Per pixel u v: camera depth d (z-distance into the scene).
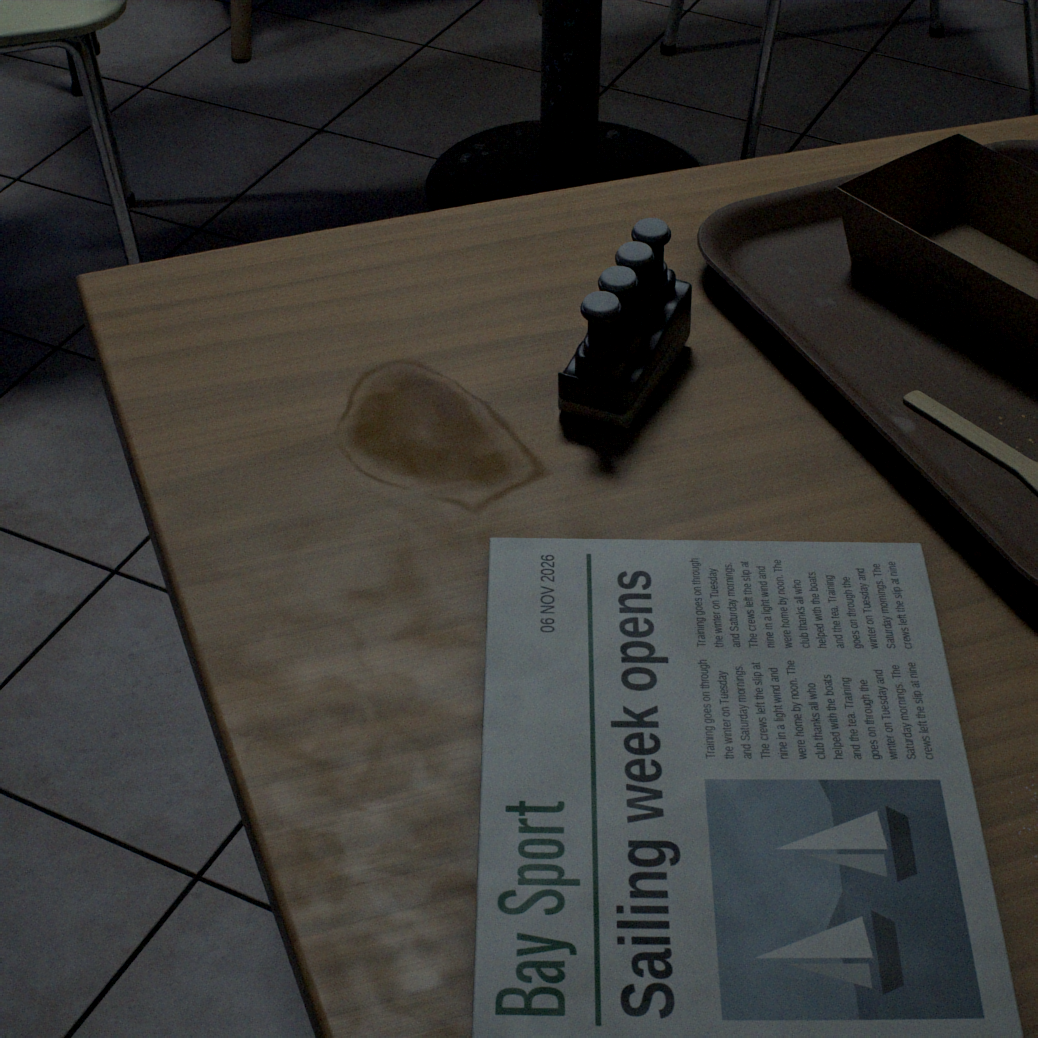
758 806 0.787
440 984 0.726
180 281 1.097
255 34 3.017
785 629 0.868
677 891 0.753
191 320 1.066
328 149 2.730
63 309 2.415
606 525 0.934
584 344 0.972
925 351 1.043
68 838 1.750
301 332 1.058
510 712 0.828
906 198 1.123
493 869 0.761
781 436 0.989
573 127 2.546
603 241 1.132
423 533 0.929
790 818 0.782
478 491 0.953
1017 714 0.837
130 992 1.618
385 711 0.837
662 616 0.875
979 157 1.126
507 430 0.990
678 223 1.148
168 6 3.100
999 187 1.120
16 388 2.285
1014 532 0.927
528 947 0.731
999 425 0.993
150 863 1.729
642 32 3.029
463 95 2.858
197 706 1.883
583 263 1.113
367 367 1.033
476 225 1.145
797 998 0.713
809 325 1.061
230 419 0.997
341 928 0.746
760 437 0.989
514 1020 0.705
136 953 1.652
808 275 1.100
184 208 2.605
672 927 0.739
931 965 0.724
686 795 0.792
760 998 0.713
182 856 1.737
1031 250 1.114
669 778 0.799
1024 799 0.799
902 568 0.901
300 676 0.853
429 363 1.036
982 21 3.088
